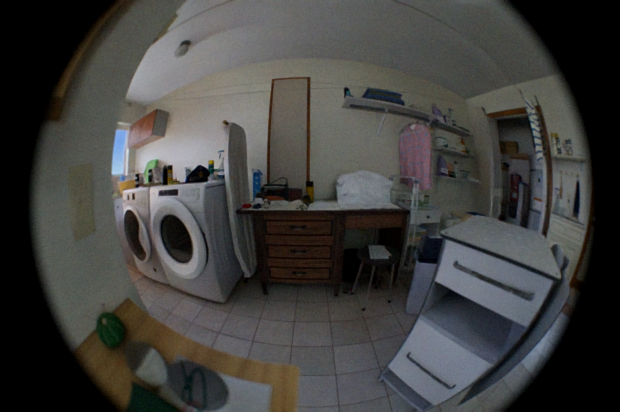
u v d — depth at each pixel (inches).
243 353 28.41
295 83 64.98
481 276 8.44
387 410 9.39
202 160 71.55
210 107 67.17
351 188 59.25
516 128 34.92
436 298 16.50
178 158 71.01
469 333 8.40
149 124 54.99
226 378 3.74
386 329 37.00
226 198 55.80
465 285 10.66
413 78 64.04
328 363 27.63
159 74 39.37
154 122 55.79
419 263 39.30
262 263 53.23
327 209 51.04
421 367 11.06
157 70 35.05
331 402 15.23
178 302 40.15
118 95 3.48
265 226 51.71
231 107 67.66
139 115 58.34
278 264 53.32
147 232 42.38
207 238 43.45
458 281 11.67
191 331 29.97
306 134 69.05
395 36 36.21
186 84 63.42
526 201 33.26
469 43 15.57
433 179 73.06
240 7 20.60
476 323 9.13
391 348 29.28
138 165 70.55
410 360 13.43
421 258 38.79
